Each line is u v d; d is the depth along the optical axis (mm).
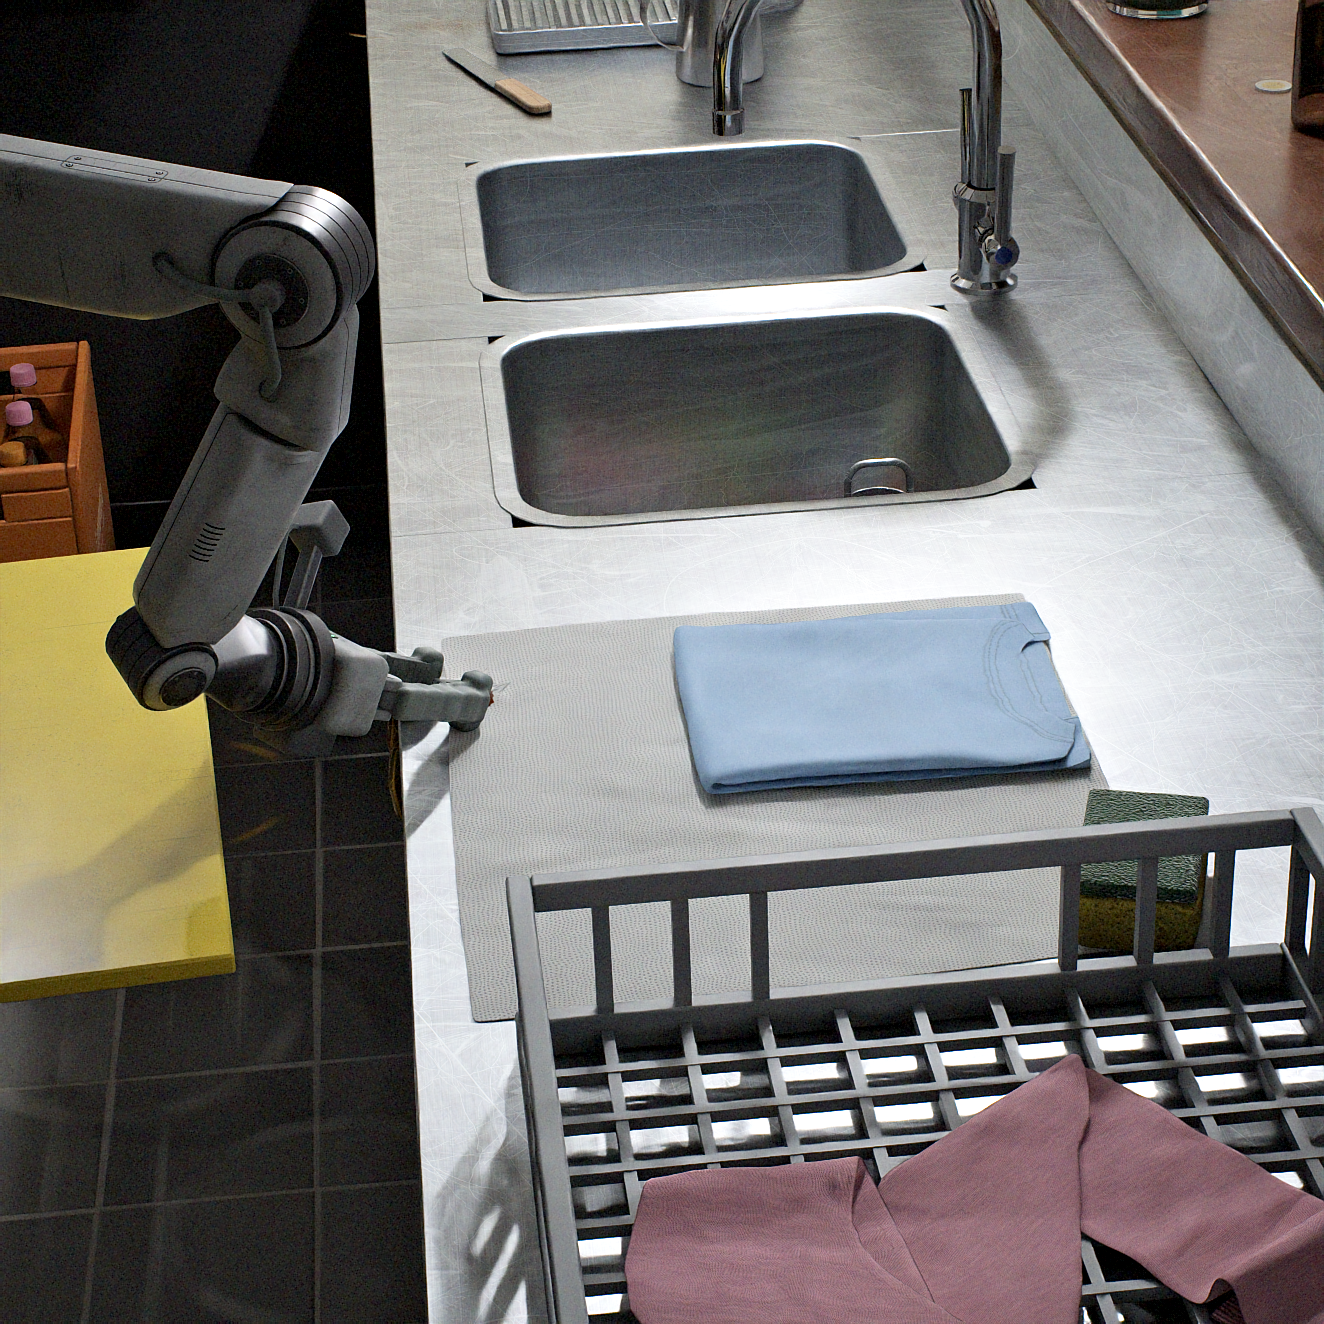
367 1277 2716
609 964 1451
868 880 1442
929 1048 1443
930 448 2351
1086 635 1840
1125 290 2346
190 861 1604
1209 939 1492
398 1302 2684
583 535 1991
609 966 1451
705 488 2377
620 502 2375
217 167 3799
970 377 2207
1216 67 2186
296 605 1668
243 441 1493
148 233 1458
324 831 3409
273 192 1458
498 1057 1472
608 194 2697
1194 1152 1360
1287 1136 1384
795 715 1752
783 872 1434
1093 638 1836
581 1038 1467
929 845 1442
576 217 2704
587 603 1903
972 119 2304
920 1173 1343
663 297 2369
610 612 1890
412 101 2843
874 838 1638
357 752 3568
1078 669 1802
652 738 1745
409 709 1687
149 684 1577
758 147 2692
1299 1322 1252
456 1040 1486
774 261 2741
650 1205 1333
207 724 1738
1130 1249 1298
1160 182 2276
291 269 1437
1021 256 2420
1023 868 1448
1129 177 2373
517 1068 1463
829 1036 1478
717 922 1570
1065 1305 1272
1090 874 1523
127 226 1459
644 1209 1332
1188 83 2155
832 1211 1322
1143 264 2350
